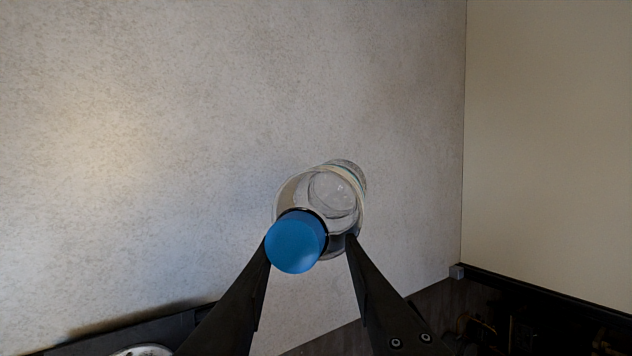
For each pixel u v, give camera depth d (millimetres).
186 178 451
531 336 2671
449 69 899
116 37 389
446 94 895
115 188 396
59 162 360
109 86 387
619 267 658
